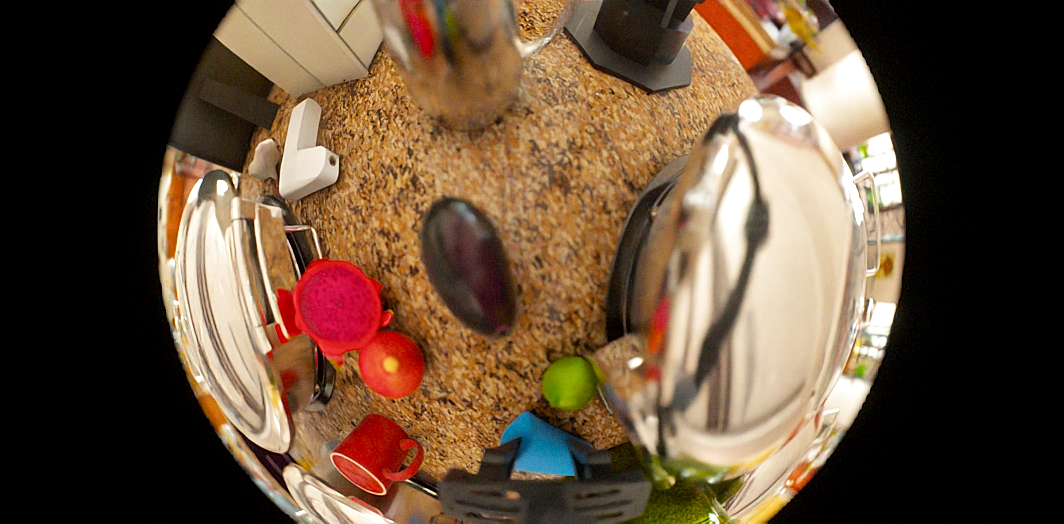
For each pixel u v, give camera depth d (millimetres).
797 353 56
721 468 65
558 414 225
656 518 82
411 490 170
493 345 228
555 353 230
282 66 148
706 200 101
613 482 90
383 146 236
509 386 225
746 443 59
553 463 166
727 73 270
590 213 240
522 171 240
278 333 114
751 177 87
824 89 568
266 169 198
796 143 76
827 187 62
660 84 247
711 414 74
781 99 100
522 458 159
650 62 238
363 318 178
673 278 107
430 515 137
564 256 237
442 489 87
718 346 80
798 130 78
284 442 74
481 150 240
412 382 169
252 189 220
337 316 160
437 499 177
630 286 233
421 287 228
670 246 115
